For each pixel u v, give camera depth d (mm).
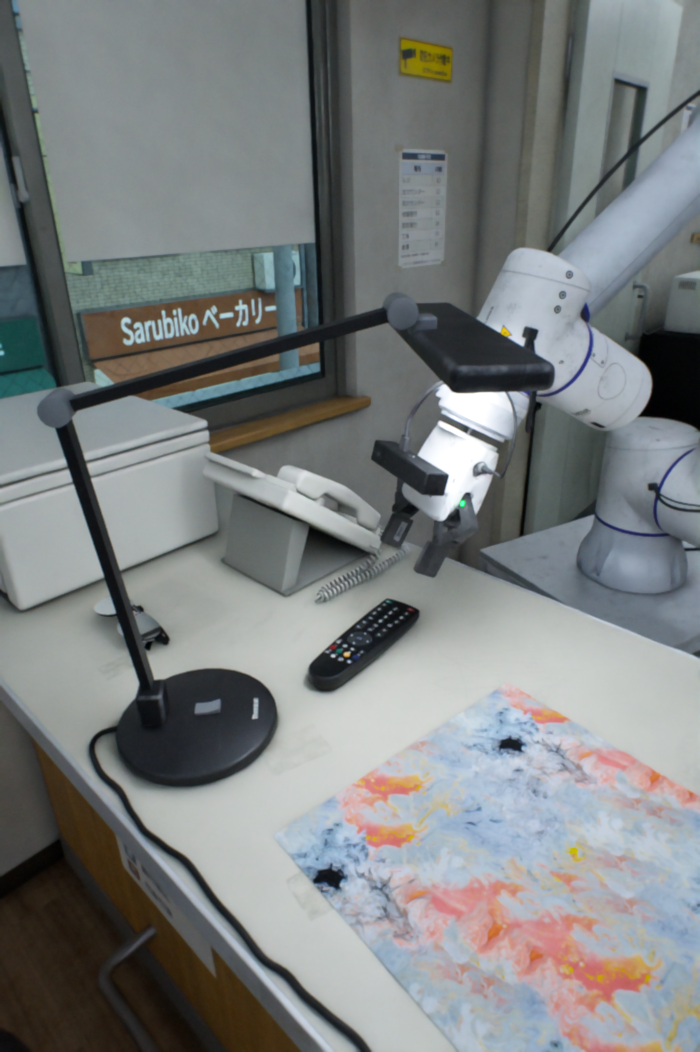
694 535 1087
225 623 911
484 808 626
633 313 2749
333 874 568
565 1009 470
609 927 523
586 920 528
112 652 858
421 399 746
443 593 969
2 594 973
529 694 769
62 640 884
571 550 1390
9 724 1441
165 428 1030
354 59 1584
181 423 1052
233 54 1428
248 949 514
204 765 660
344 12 1549
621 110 2513
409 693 775
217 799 644
